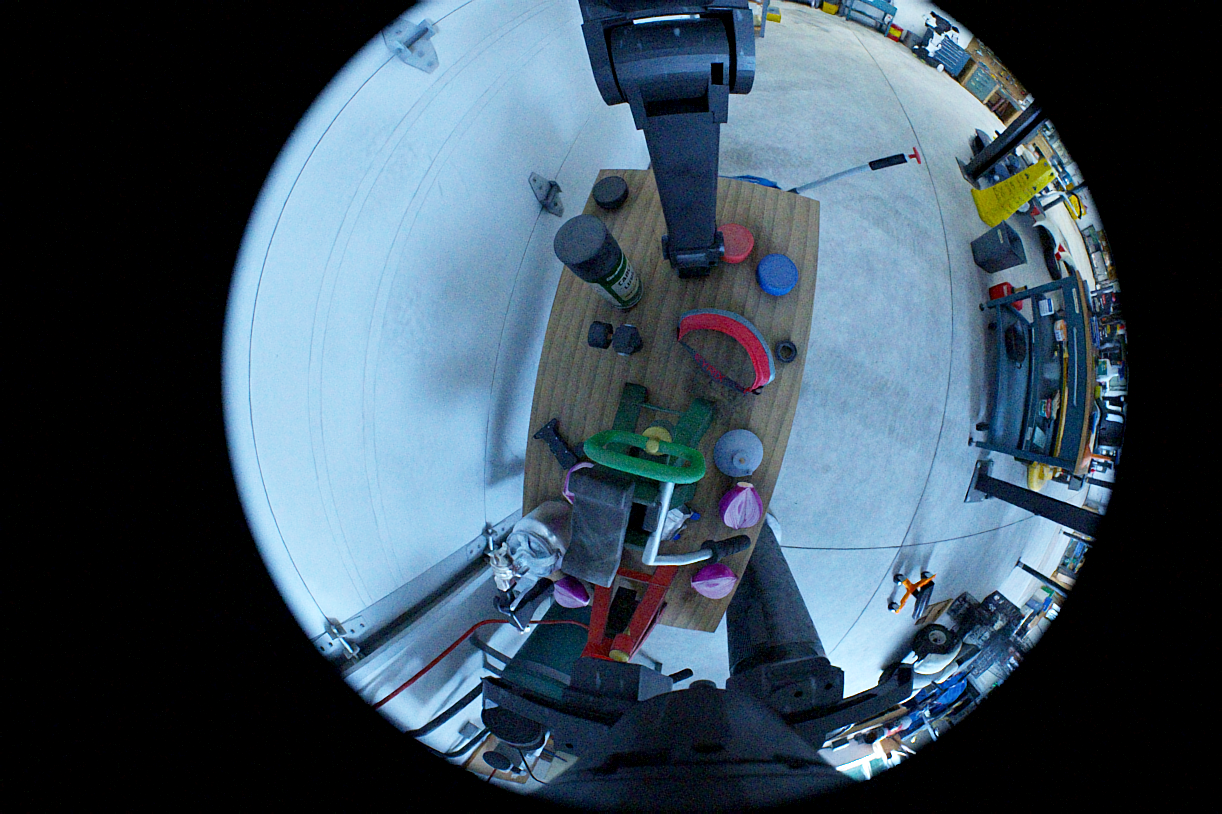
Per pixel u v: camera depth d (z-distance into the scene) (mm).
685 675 254
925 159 989
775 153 1096
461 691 248
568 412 471
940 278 996
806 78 1079
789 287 405
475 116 241
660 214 465
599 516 172
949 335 988
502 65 206
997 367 804
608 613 309
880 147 1031
